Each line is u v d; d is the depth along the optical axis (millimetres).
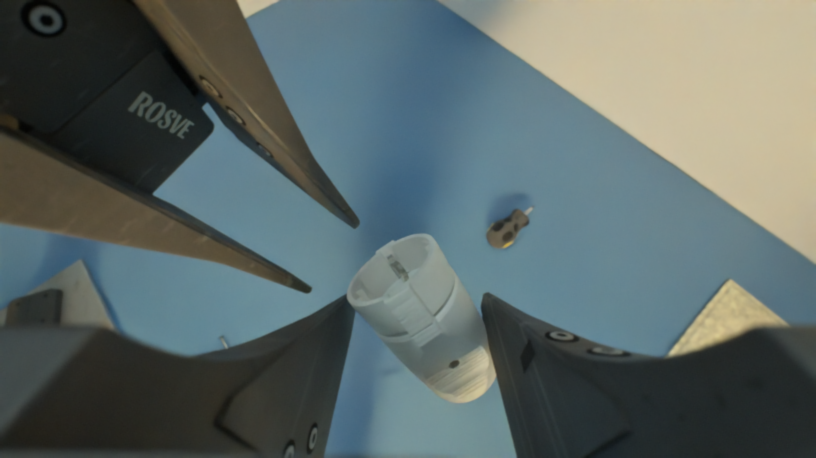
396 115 596
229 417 54
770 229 488
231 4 80
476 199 525
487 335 134
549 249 489
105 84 87
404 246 145
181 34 78
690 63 434
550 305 458
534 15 562
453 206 521
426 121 589
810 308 447
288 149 106
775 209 466
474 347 127
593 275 473
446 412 411
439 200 526
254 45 89
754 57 382
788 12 341
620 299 458
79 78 81
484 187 533
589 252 486
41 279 493
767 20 356
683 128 492
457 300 120
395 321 113
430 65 642
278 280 116
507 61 640
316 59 656
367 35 679
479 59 644
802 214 444
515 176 540
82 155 94
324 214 522
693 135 488
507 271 478
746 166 460
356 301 118
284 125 103
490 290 468
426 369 125
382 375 429
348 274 483
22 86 71
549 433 78
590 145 559
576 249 488
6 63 67
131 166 113
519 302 461
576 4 498
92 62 81
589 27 504
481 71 632
